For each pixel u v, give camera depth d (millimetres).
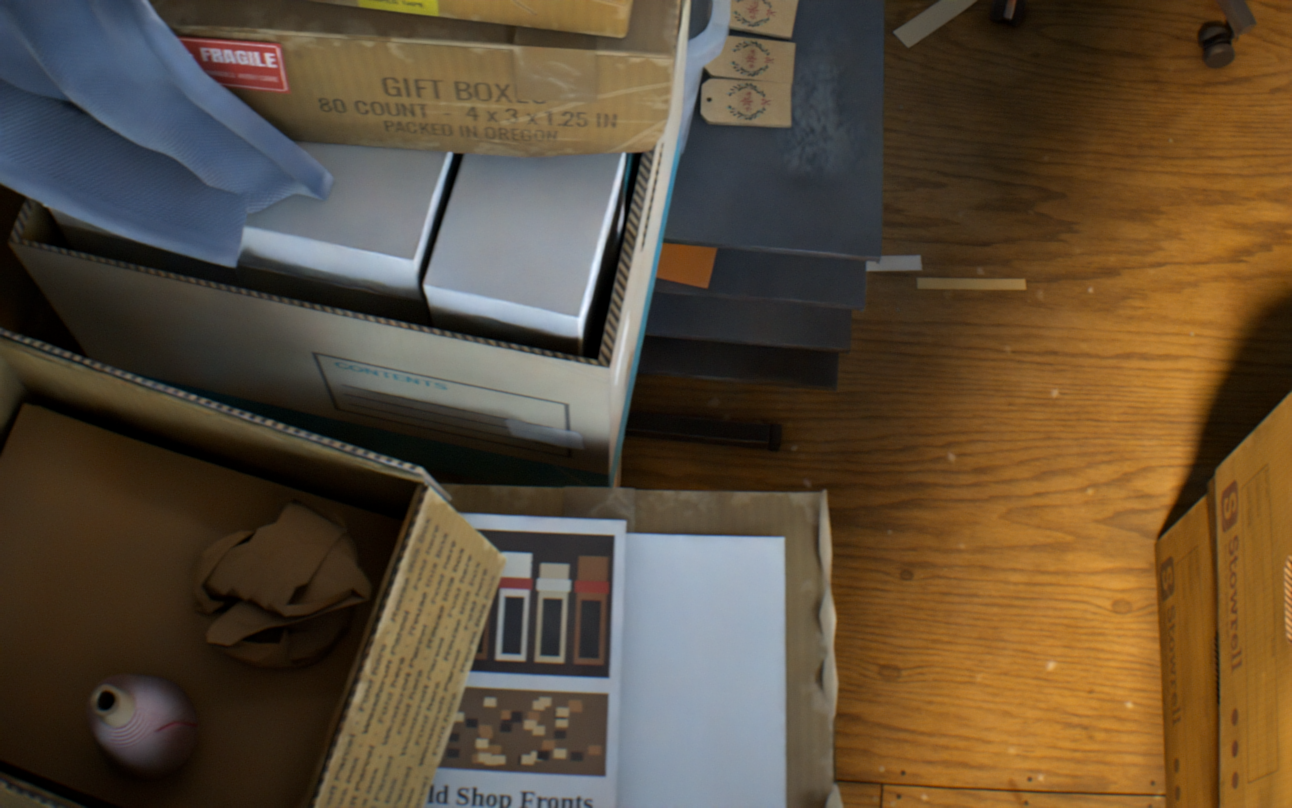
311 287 1008
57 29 823
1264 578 1414
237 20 888
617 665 923
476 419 1062
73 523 912
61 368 903
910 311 2018
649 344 1755
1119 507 1854
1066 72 2235
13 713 841
